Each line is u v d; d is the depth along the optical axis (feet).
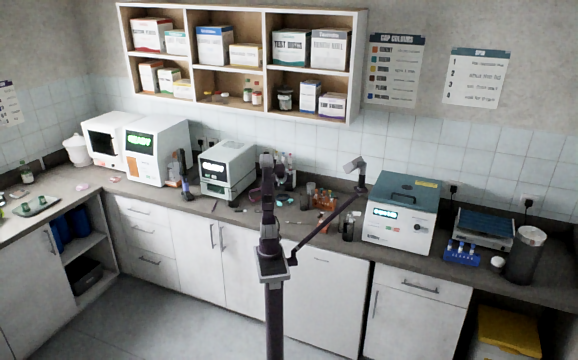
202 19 8.019
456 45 6.662
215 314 9.466
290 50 7.168
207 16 8.154
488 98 6.806
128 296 9.978
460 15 6.450
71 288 9.343
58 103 9.717
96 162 9.811
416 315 7.092
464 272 6.424
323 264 7.395
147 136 8.527
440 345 7.171
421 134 7.549
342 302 7.623
